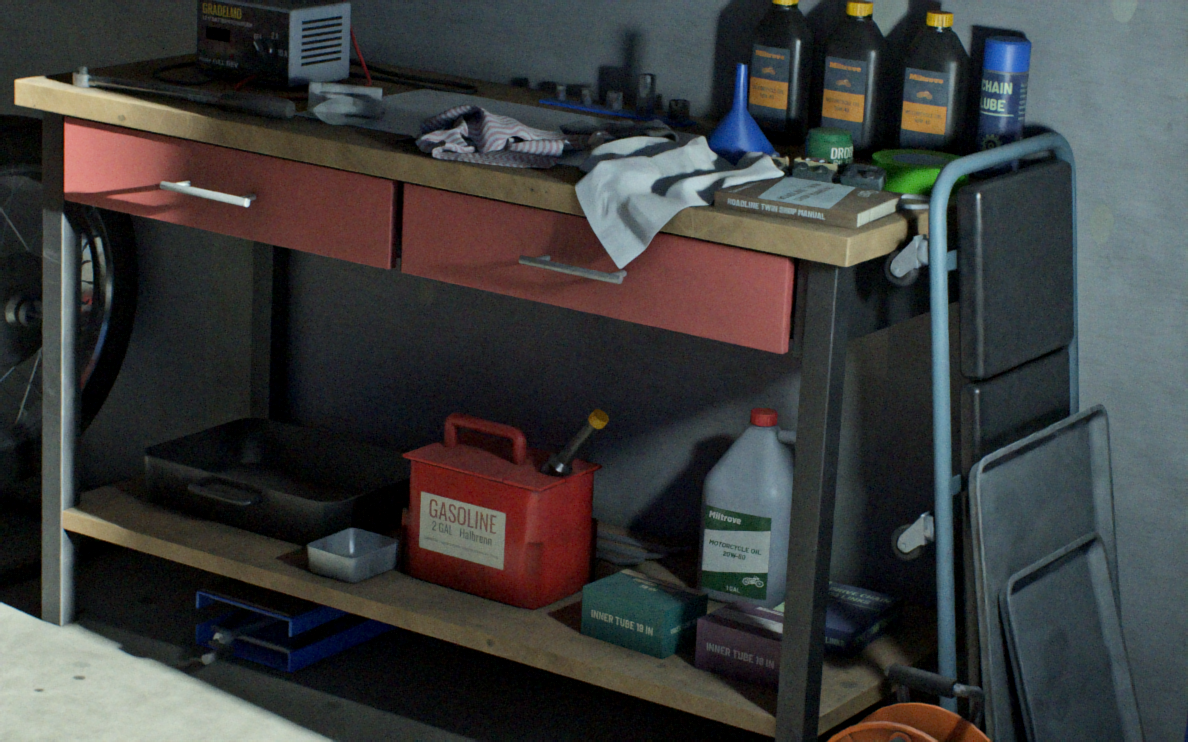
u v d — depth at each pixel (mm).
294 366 5220
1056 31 4277
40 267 5106
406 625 4436
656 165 4098
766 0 4538
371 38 4982
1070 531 4222
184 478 4794
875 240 3905
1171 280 4251
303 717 4529
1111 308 4312
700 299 4003
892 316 4155
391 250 4294
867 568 4632
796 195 3979
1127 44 4220
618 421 4847
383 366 5106
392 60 4966
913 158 4229
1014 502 4073
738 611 4281
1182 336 4258
